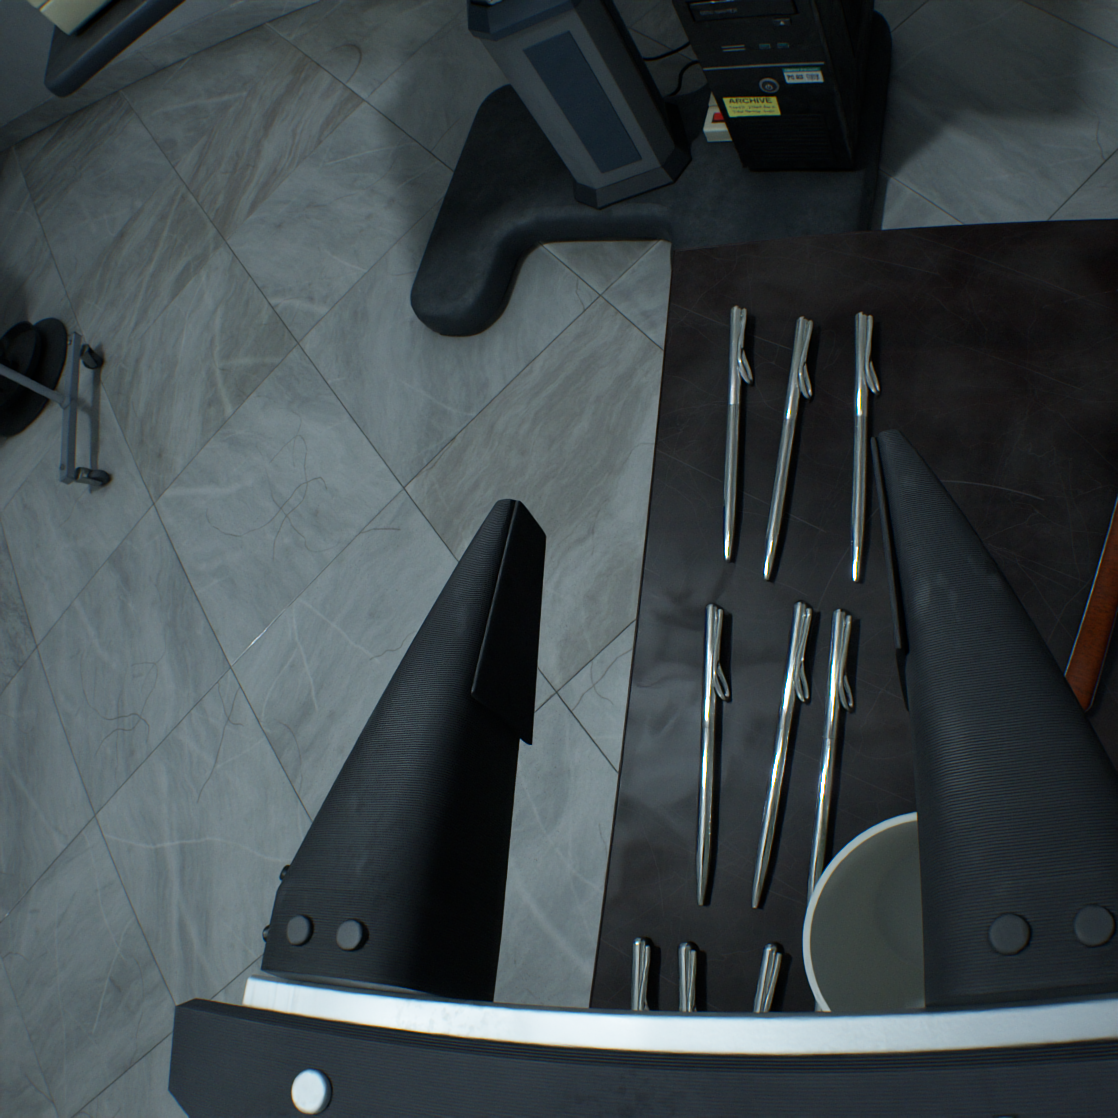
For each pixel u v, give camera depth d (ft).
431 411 4.931
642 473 4.279
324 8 6.841
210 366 5.905
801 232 4.008
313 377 5.418
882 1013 0.303
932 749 0.329
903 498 0.410
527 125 4.963
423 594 4.604
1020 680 0.326
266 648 4.954
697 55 3.489
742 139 3.966
